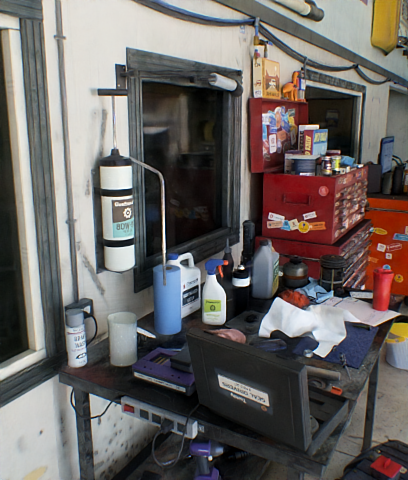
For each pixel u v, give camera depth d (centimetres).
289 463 127.0
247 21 281.8
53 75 165.3
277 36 330.6
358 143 589.2
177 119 376.8
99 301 200.1
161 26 215.3
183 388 149.4
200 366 129.8
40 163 163.1
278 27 323.9
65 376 166.6
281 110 344.7
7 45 151.5
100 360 172.6
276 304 199.1
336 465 244.4
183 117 373.7
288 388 111.9
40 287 172.8
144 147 398.1
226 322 205.3
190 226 390.7
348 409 143.1
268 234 310.1
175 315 192.6
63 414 188.9
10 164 161.9
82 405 171.2
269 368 113.5
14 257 170.6
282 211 302.1
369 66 578.2
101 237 191.6
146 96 387.1
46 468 184.0
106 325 205.9
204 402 136.6
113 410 217.0
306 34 373.2
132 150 205.2
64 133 171.1
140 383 157.5
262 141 299.7
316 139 339.3
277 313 197.8
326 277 237.3
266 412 121.2
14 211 165.6
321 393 145.3
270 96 308.5
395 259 441.3
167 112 380.1
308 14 352.6
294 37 358.7
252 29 295.6
